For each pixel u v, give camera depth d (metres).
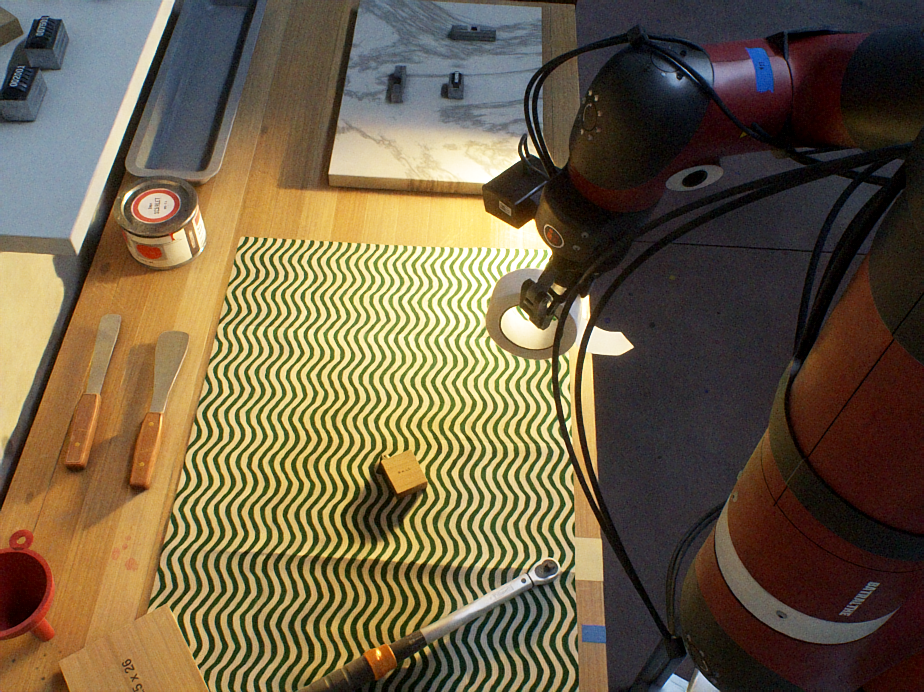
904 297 0.352
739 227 2.491
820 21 3.050
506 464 1.055
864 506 0.411
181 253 1.197
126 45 0.738
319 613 0.947
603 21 3.015
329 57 1.477
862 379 0.385
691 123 0.654
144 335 1.147
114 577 0.964
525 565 0.981
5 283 1.027
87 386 1.091
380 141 1.330
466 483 1.038
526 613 0.954
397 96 1.369
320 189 1.304
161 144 1.339
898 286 0.355
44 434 1.061
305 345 1.144
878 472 0.394
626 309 2.314
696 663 0.631
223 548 0.984
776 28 3.020
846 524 0.422
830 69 0.654
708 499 2.011
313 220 1.269
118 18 0.758
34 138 0.672
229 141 1.356
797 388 0.441
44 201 0.636
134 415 1.079
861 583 0.453
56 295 1.160
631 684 1.775
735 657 0.569
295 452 1.056
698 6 3.079
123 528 0.996
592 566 0.987
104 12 0.763
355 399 1.100
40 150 0.665
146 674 0.891
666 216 0.463
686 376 2.200
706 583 0.567
